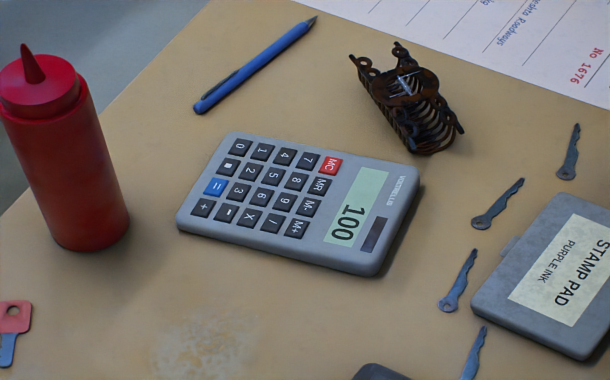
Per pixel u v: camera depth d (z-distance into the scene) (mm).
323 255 822
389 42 972
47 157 751
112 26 1411
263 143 889
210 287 829
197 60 968
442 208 864
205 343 801
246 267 839
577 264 810
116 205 829
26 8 1437
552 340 775
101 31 1407
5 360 797
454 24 981
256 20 995
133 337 807
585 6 988
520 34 971
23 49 699
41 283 838
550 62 950
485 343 792
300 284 828
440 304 811
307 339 800
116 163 904
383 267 834
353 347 794
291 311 814
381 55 963
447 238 847
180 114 932
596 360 780
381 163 869
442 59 957
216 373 786
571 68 945
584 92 928
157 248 852
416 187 865
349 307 814
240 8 1005
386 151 900
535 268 810
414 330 801
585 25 974
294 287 826
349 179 862
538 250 819
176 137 917
